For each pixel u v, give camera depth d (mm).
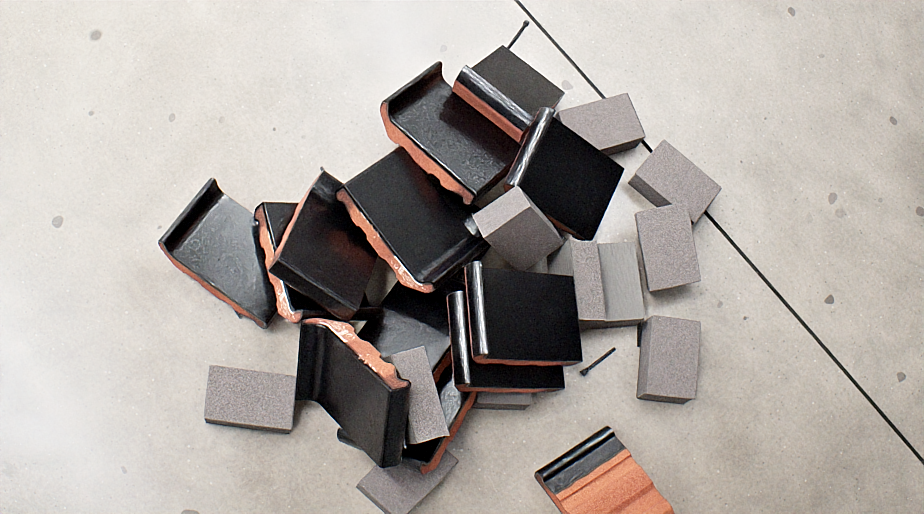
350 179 1347
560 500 1264
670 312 1436
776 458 1356
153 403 1280
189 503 1228
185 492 1234
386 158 1386
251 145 1461
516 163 1382
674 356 1369
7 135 1410
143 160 1427
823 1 1708
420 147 1390
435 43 1572
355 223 1348
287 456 1277
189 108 1471
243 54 1520
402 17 1584
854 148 1593
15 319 1298
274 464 1269
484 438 1323
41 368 1275
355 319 1305
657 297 1444
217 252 1349
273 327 1351
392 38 1566
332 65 1533
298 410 1306
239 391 1271
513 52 1584
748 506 1319
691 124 1572
